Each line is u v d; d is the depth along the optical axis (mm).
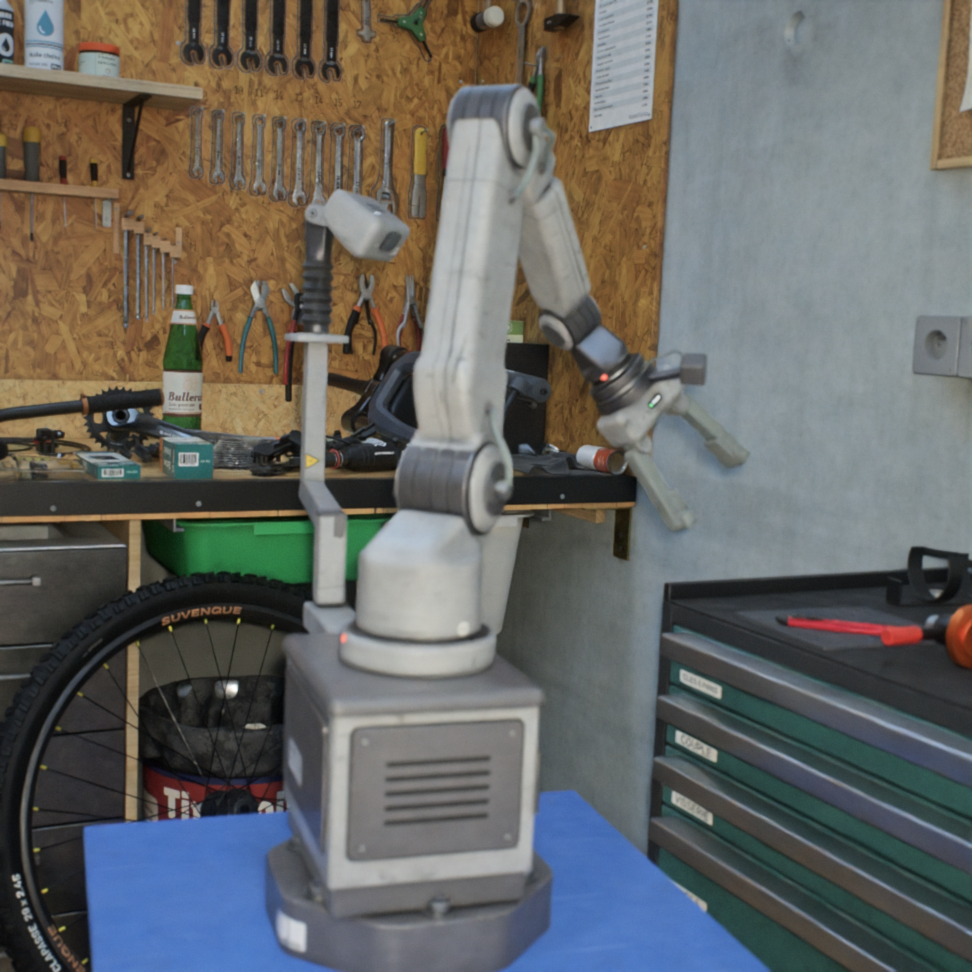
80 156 2578
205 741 2120
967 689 1160
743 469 2122
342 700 941
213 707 2430
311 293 1444
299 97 2756
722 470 2171
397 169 2873
